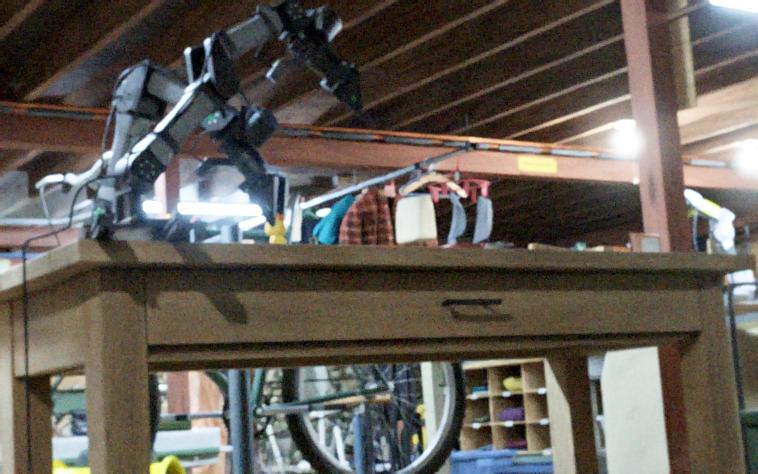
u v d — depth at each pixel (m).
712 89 6.747
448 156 7.084
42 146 6.318
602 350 3.302
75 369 2.574
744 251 10.374
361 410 12.779
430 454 4.011
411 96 6.907
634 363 3.878
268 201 2.622
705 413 3.049
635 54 3.625
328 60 2.708
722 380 3.070
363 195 7.511
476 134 7.748
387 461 12.252
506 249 2.694
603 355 5.262
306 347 2.484
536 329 2.782
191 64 2.562
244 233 3.777
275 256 2.387
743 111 7.605
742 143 8.079
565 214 10.686
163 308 2.314
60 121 6.343
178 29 5.535
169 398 6.503
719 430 3.037
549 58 5.983
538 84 6.665
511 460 6.866
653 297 2.991
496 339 2.742
